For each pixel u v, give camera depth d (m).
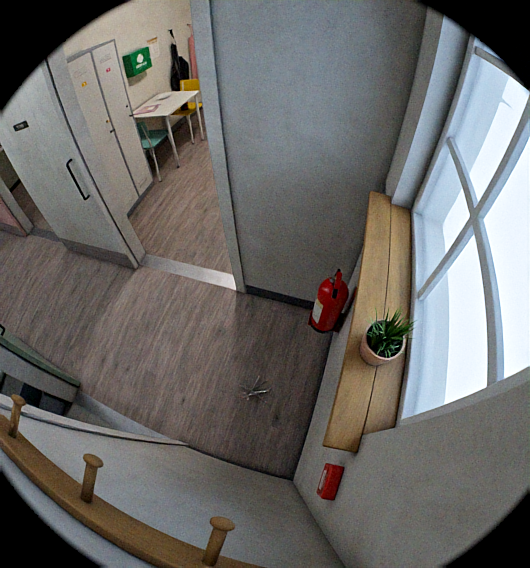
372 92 0.765
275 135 1.041
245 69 0.808
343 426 0.540
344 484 0.501
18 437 0.263
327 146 1.020
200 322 2.101
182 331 2.063
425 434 0.274
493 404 0.172
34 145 1.238
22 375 1.209
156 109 2.546
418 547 0.162
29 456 0.234
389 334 0.545
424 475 0.233
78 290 2.243
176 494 0.489
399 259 0.752
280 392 1.844
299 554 0.316
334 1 0.504
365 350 0.566
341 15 0.545
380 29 0.549
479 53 0.315
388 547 0.211
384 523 0.257
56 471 0.252
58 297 2.205
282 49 0.710
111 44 1.401
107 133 1.931
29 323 2.058
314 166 1.122
